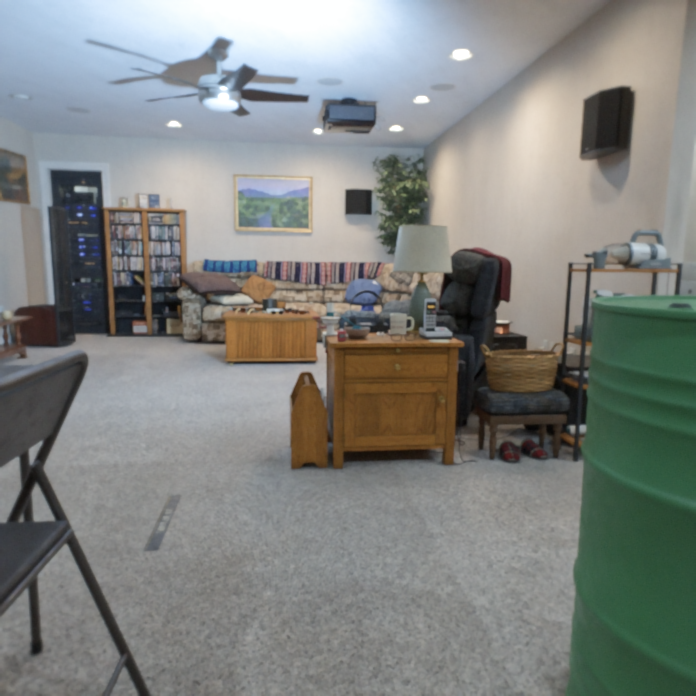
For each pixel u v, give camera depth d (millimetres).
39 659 1414
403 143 7353
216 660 1410
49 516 2188
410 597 1679
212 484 2508
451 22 3682
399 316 2879
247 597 1671
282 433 3261
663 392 932
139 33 3931
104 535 2039
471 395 3287
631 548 1004
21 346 5556
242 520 2163
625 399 1002
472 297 3336
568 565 1871
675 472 925
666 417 930
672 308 970
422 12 3541
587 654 1136
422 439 2736
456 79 4802
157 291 7490
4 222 6318
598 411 1088
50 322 6255
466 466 2764
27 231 6884
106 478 2568
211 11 3567
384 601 1658
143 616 1580
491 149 5239
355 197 7513
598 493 1087
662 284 2963
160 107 5795
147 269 7267
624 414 1002
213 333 6755
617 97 3157
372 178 7648
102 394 4166
